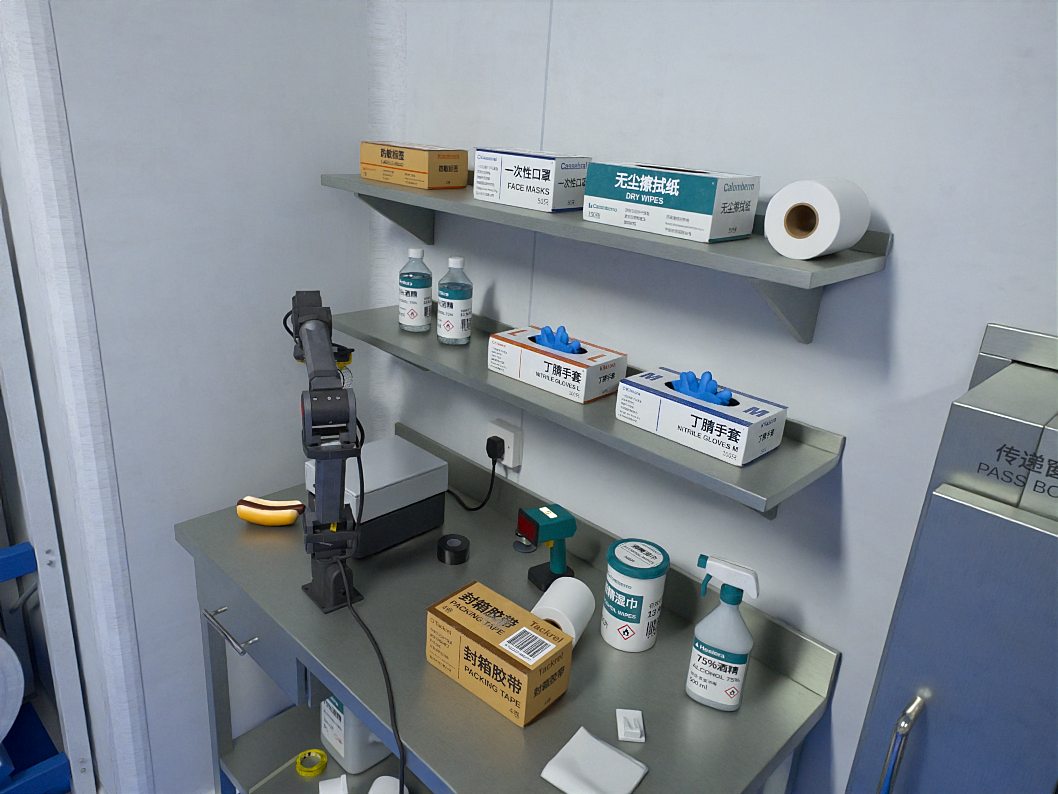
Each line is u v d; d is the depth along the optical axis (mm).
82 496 1592
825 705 1302
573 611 1337
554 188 1285
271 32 1563
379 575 1538
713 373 1338
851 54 1079
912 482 1140
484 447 1822
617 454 1532
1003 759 852
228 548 1595
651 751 1163
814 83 1121
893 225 1085
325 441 1304
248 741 1929
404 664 1303
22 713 2260
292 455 1895
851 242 1039
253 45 1546
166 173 1499
